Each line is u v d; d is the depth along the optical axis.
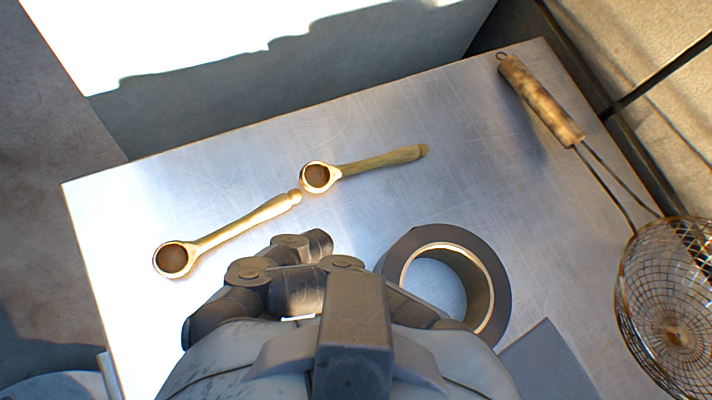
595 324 0.430
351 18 0.499
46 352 1.011
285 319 0.376
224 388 0.093
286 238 0.209
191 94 0.494
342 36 0.522
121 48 0.391
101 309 0.352
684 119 0.463
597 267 0.453
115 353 0.343
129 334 0.350
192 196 0.399
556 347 0.412
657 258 0.455
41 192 1.134
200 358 0.104
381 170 0.445
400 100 0.480
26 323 1.024
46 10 0.327
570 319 0.427
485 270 0.376
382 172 0.444
